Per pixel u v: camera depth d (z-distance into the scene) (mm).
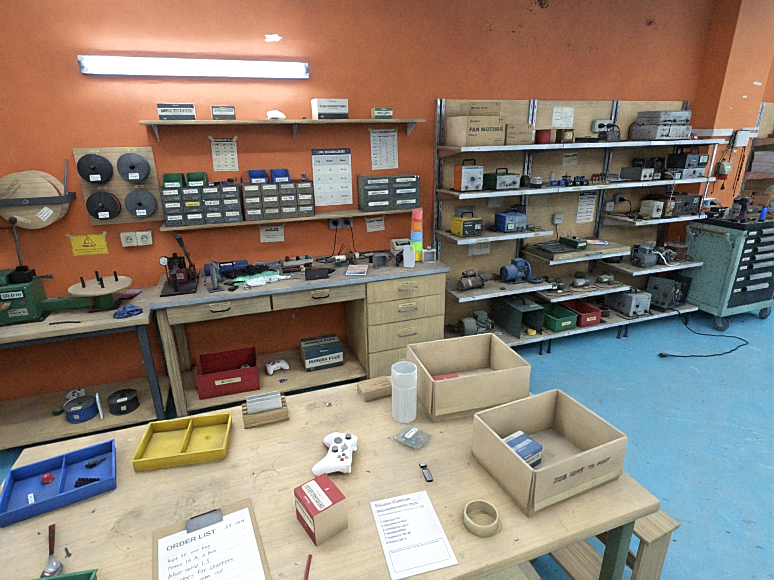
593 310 3675
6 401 2720
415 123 2931
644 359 3427
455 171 3059
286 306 2585
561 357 3478
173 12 2441
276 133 2813
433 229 3362
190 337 3037
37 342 2227
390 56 2898
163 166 2659
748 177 4279
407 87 2998
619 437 1127
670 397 2939
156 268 2825
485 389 1400
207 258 2911
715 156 3859
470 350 1658
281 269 2858
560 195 3663
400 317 2865
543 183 3460
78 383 2886
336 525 1002
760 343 3649
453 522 1037
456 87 3112
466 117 2812
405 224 3311
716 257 3776
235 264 2840
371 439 1322
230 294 2434
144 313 2394
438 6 2901
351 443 1242
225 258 2950
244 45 2603
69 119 2436
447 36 2981
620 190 3861
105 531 1028
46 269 2623
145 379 2940
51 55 2325
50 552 965
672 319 4132
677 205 3717
